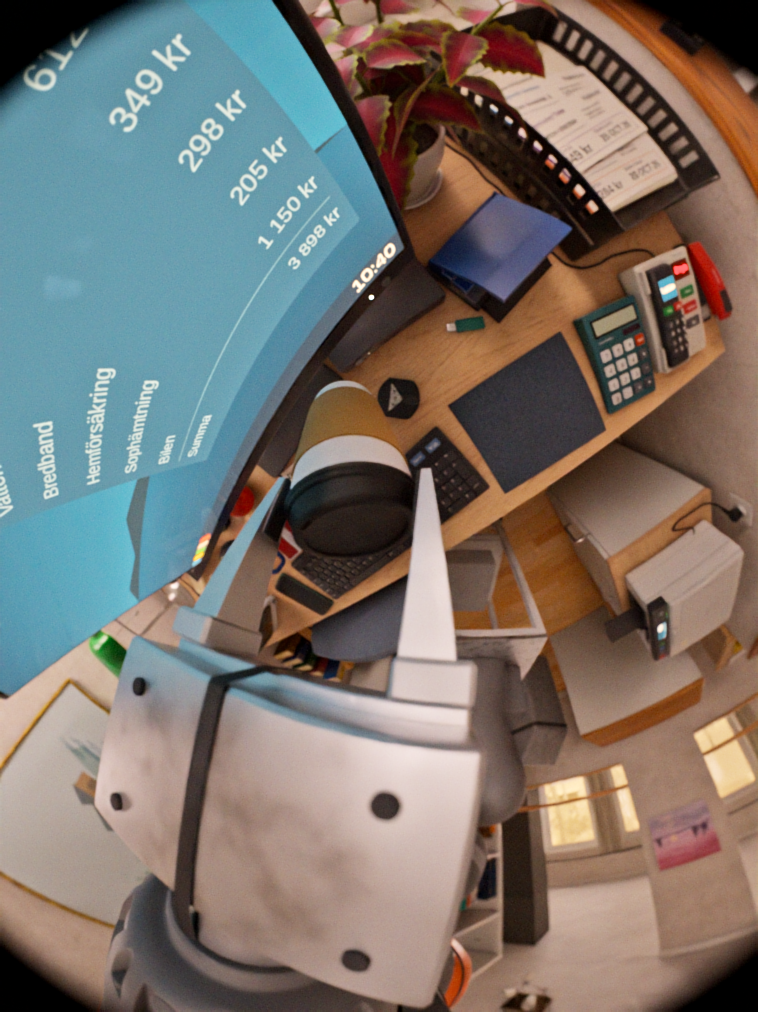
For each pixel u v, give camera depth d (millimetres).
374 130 78
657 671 884
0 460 52
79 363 68
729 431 315
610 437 351
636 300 221
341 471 98
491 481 428
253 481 493
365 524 116
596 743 1055
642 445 749
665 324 206
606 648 1237
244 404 217
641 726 928
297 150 54
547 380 330
